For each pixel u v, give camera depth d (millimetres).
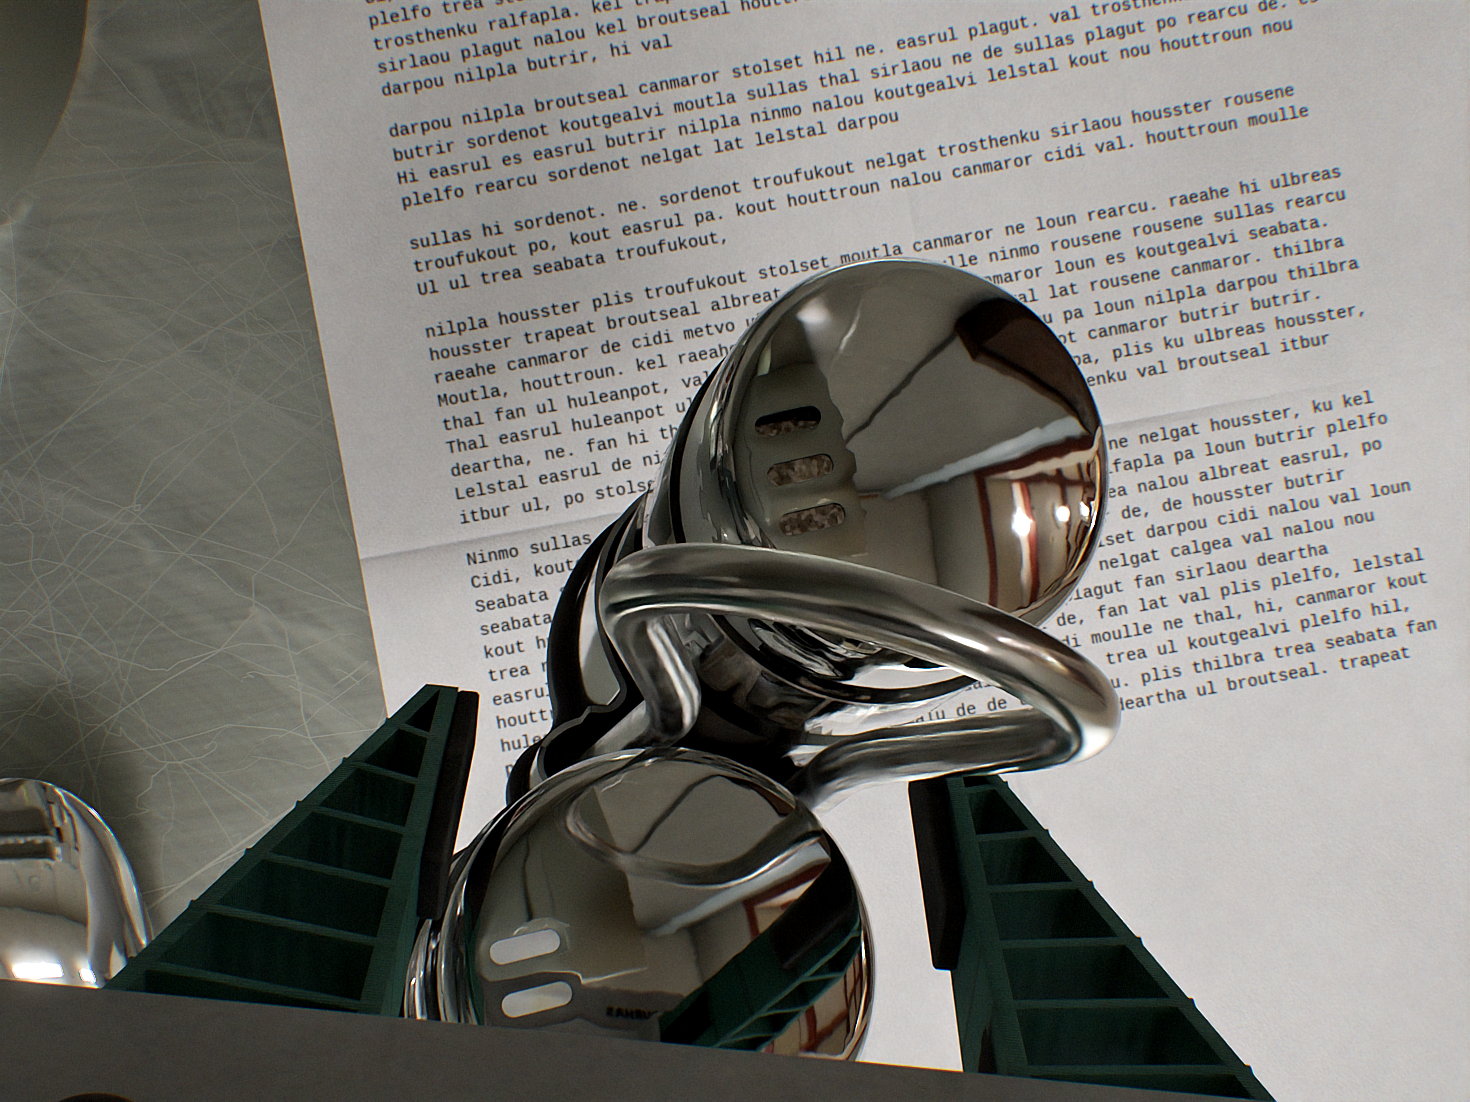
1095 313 446
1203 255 447
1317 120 448
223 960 191
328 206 441
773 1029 218
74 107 441
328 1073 140
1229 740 445
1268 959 445
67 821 420
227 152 441
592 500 442
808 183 445
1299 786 446
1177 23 448
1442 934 446
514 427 442
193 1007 145
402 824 217
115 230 440
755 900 219
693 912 217
